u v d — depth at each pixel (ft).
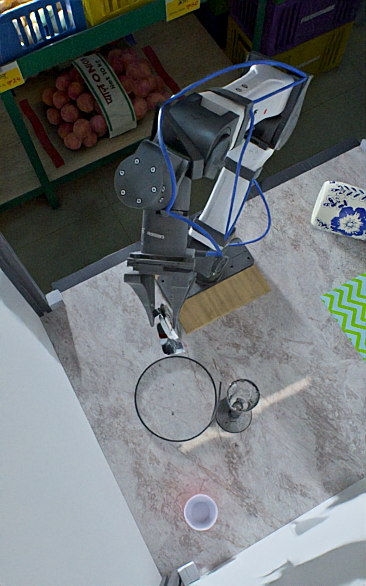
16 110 4.924
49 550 1.157
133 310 3.509
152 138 2.101
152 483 3.099
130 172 1.835
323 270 3.573
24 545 1.017
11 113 4.925
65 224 6.431
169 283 3.489
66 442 2.083
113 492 2.725
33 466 1.389
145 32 6.855
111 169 6.709
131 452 3.168
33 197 6.115
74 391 3.318
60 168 6.107
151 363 3.370
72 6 4.367
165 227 2.041
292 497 3.045
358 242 3.643
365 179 3.831
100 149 6.189
